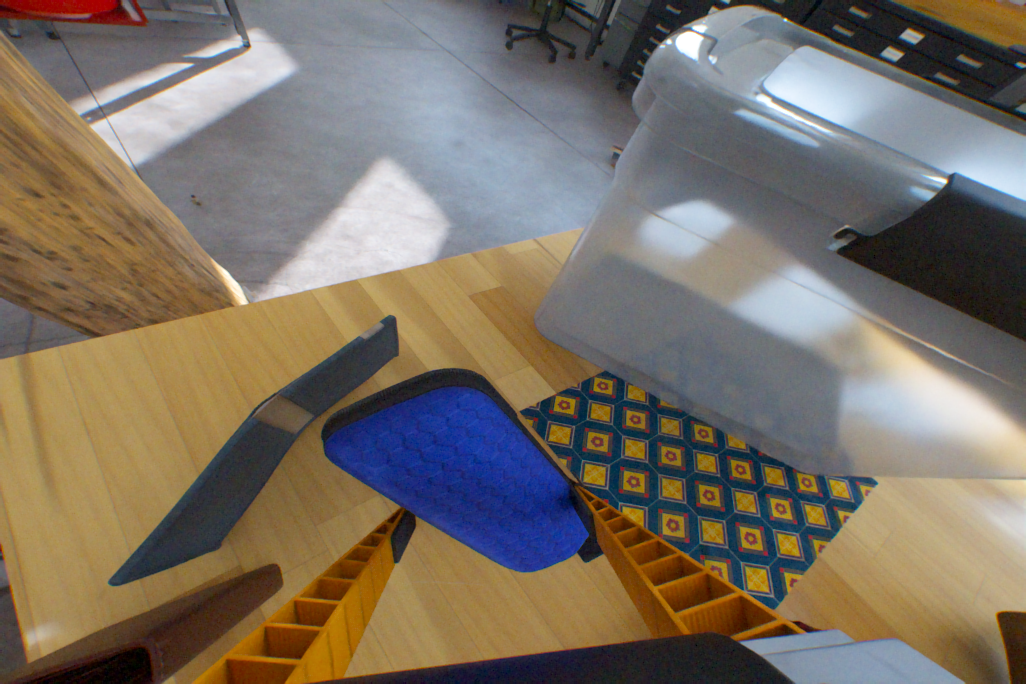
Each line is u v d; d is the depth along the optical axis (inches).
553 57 106.71
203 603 5.37
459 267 14.08
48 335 35.63
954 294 4.80
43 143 13.57
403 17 103.52
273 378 10.12
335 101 70.71
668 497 10.65
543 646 8.10
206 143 56.00
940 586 11.00
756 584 9.81
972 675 9.76
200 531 6.45
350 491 8.98
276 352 10.56
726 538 10.34
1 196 14.50
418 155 66.62
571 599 8.72
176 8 77.54
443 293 13.17
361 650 7.42
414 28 100.37
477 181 66.09
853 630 9.73
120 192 16.55
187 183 50.59
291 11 89.20
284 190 53.98
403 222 55.73
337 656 3.40
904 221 4.37
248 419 6.65
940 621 10.39
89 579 7.13
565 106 93.20
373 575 4.51
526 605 8.46
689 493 10.87
